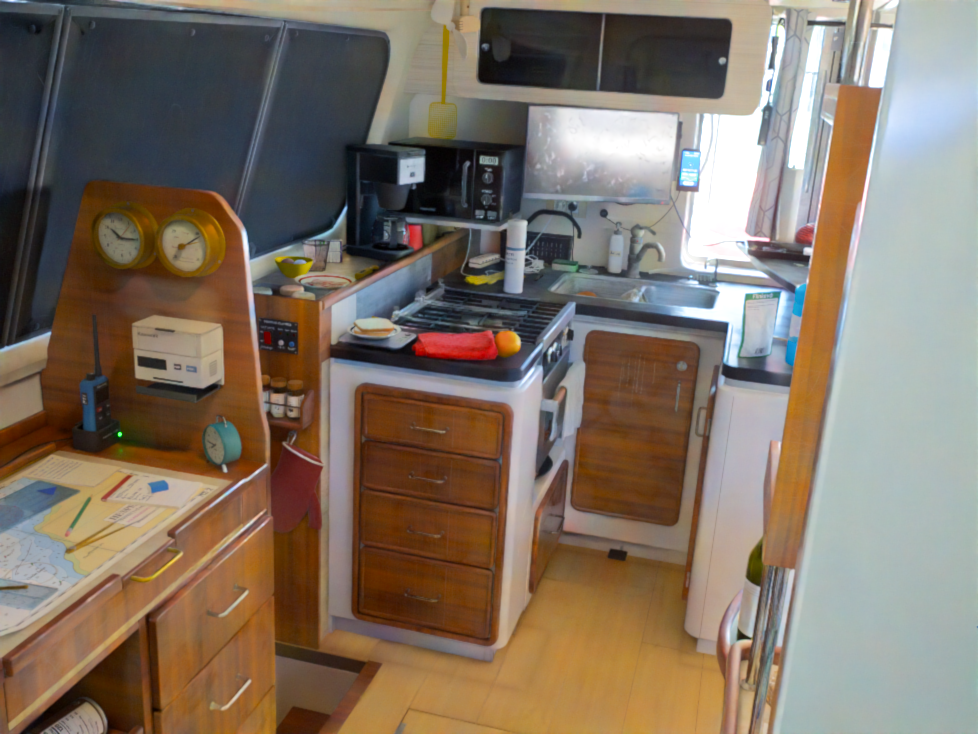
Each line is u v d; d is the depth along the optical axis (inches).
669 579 132.94
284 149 108.78
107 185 73.79
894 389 16.22
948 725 17.63
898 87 14.94
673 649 116.96
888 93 15.48
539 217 154.03
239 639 75.12
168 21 78.72
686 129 144.39
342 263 124.20
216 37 86.41
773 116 134.27
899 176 15.28
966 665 17.22
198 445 78.30
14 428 77.89
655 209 148.88
